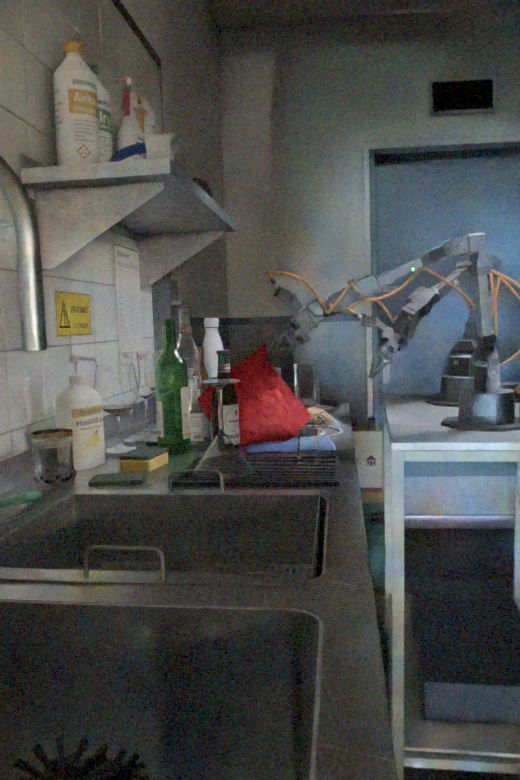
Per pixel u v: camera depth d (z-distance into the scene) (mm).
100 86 1361
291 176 3502
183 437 1427
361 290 1463
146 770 676
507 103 3326
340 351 3578
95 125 1269
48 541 998
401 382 3761
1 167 651
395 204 3651
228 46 3462
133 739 675
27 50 1272
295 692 647
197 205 1532
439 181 3608
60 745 482
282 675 648
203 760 667
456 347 1947
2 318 1169
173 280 2426
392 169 3631
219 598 669
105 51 1711
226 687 656
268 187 3523
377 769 402
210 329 1999
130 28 1929
